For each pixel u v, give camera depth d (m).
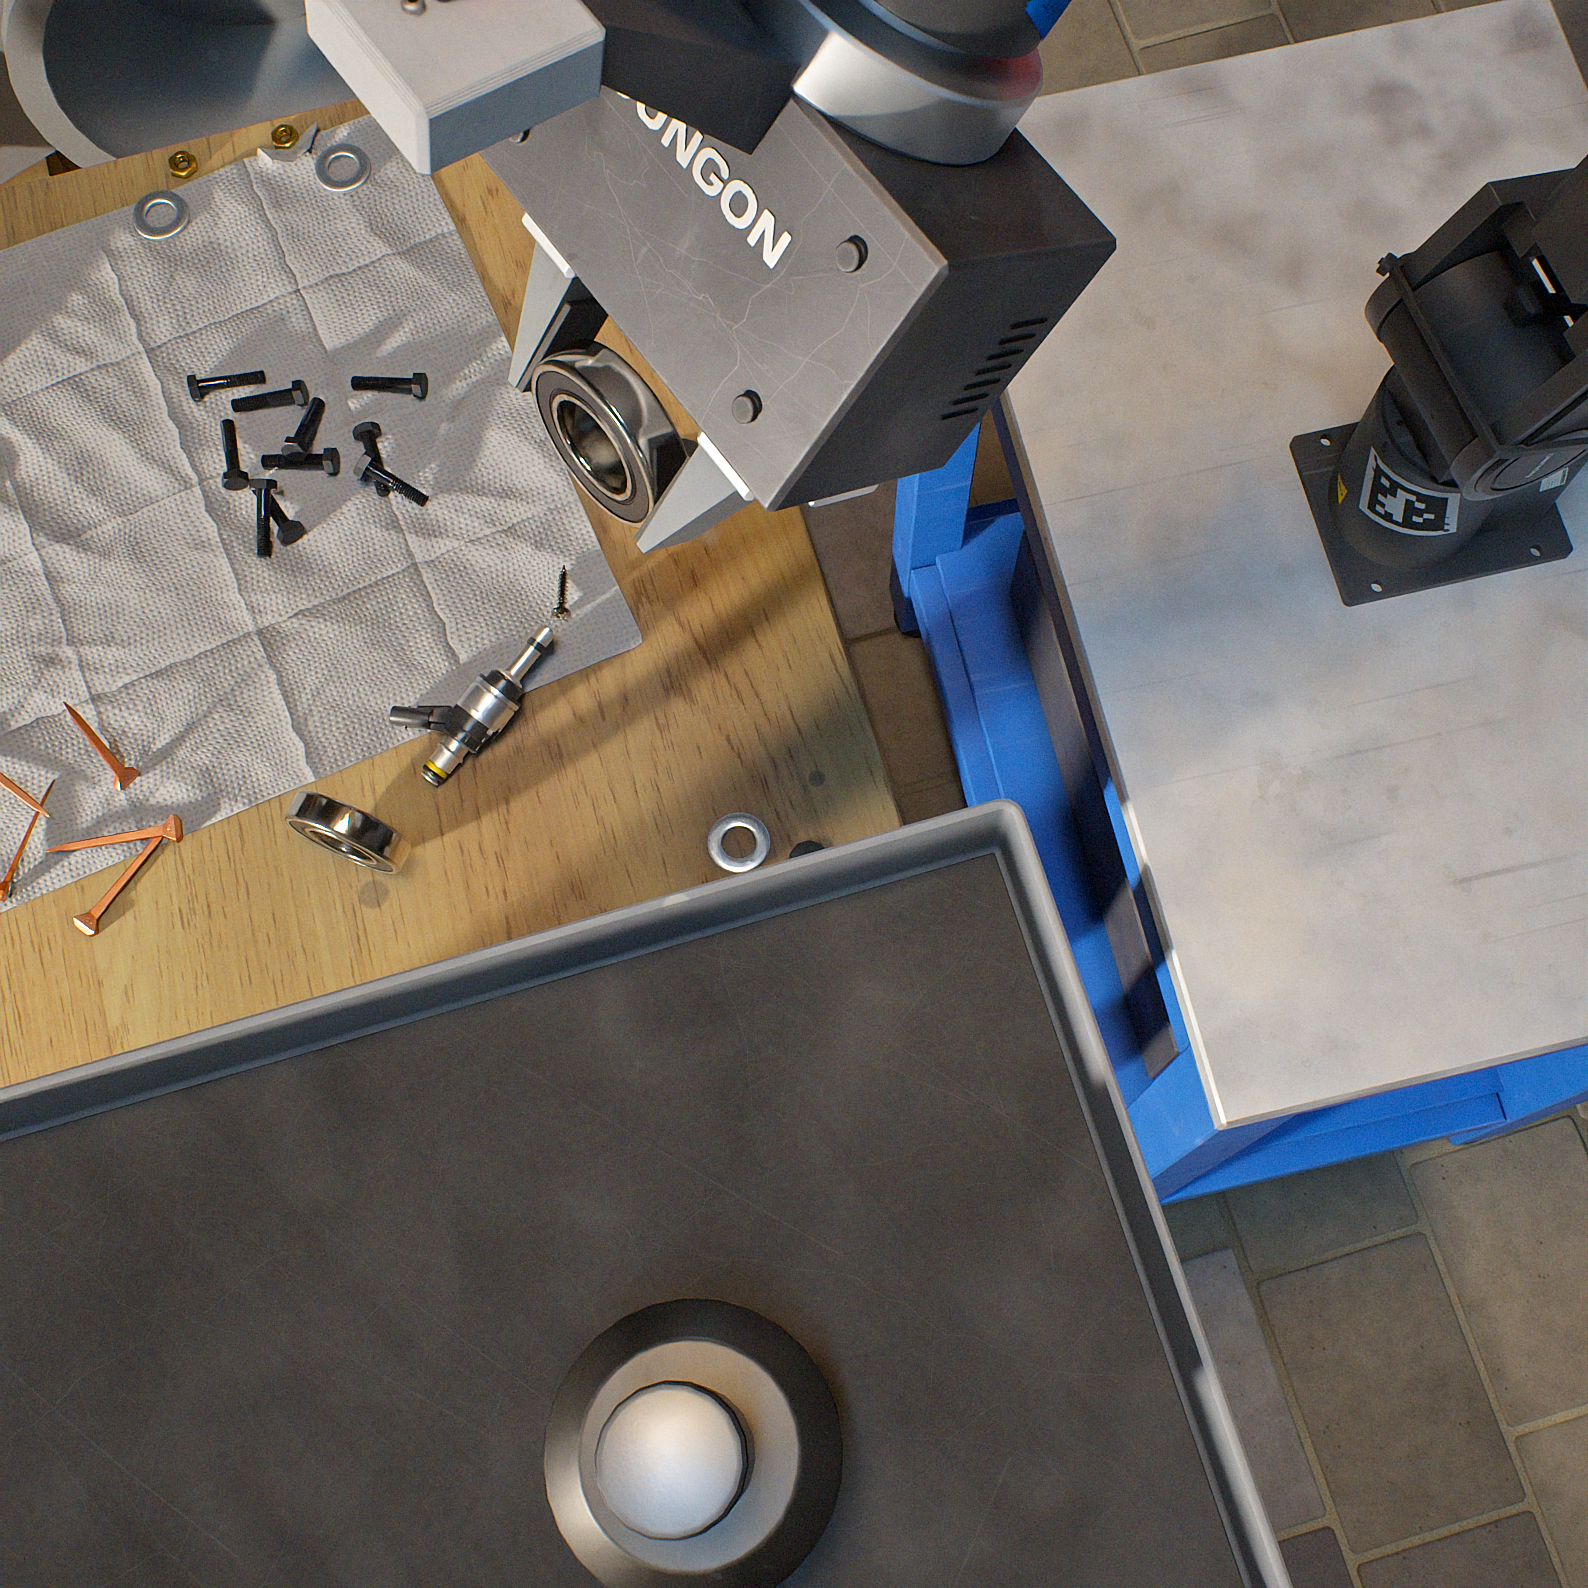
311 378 0.842
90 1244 0.558
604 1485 0.408
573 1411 0.476
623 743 0.791
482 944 0.767
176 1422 0.543
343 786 0.788
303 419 0.826
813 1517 0.472
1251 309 0.895
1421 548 0.830
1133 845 0.832
